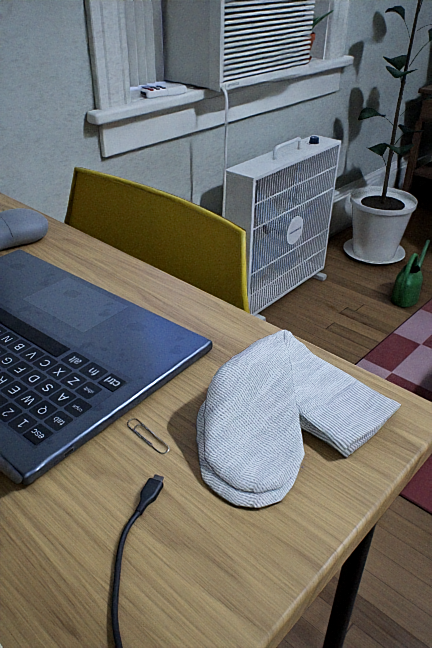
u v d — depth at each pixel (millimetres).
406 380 1661
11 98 1202
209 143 1711
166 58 1605
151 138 1512
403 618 1079
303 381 481
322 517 391
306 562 363
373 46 2180
